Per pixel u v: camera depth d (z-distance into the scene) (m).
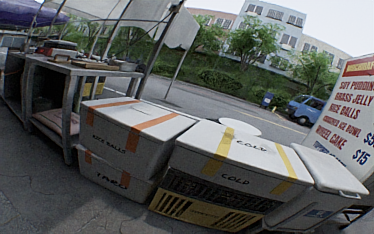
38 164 0.685
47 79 1.479
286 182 0.447
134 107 0.793
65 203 0.524
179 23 2.269
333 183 0.398
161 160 0.650
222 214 0.588
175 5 0.890
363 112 0.699
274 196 0.475
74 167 0.823
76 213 0.495
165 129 0.627
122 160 0.631
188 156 0.534
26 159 0.662
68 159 0.780
